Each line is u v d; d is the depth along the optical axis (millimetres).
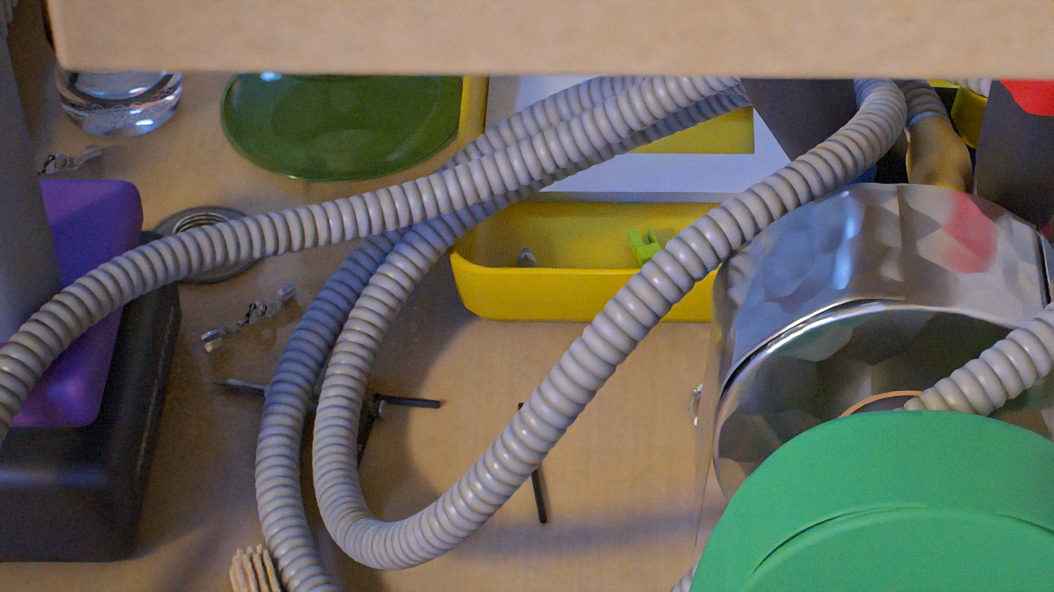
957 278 719
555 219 994
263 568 858
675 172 1009
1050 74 254
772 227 751
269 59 251
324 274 972
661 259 755
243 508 884
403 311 958
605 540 878
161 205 998
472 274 935
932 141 820
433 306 961
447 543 791
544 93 1043
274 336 946
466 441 910
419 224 934
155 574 861
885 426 673
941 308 710
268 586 852
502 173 897
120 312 867
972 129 857
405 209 892
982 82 829
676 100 889
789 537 658
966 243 731
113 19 248
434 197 894
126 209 888
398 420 917
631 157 1015
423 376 933
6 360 812
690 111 931
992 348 704
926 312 710
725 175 1009
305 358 911
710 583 690
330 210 885
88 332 841
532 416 760
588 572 867
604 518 885
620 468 903
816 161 774
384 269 927
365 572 864
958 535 657
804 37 251
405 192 894
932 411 678
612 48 251
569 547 875
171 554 868
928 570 664
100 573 861
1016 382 700
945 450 668
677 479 900
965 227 736
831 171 775
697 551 876
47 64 1060
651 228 992
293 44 250
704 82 884
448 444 909
